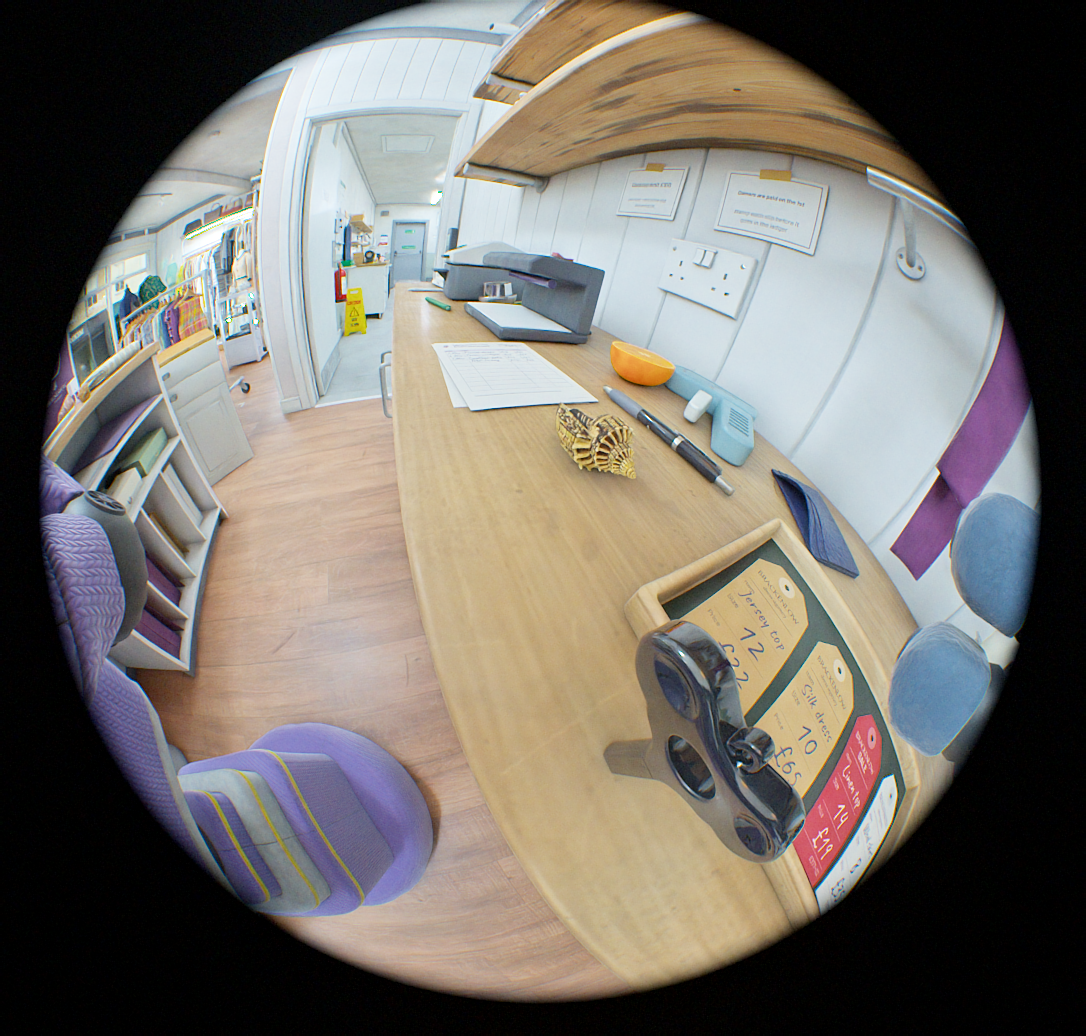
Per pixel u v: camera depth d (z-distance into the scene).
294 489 1.144
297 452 1.323
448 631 0.082
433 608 0.087
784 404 0.249
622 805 0.050
